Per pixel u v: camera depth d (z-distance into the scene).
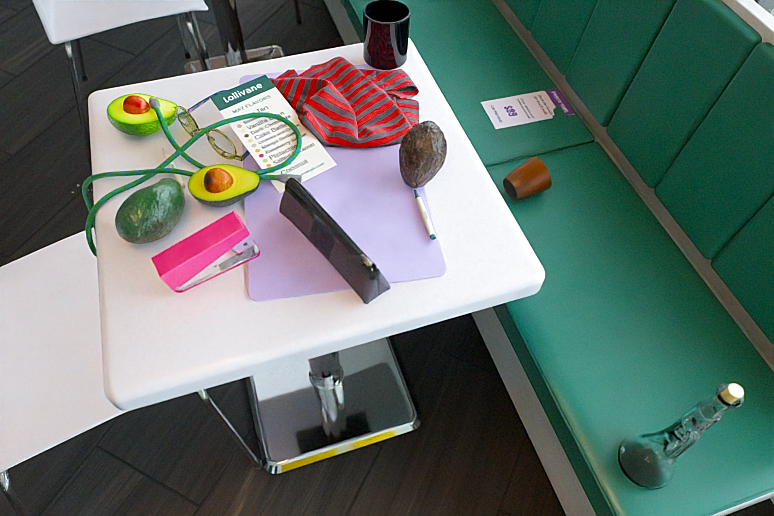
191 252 0.729
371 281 0.727
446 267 0.789
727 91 1.056
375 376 1.490
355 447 1.402
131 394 0.687
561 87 1.622
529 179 1.234
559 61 1.494
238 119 0.904
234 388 1.495
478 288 0.775
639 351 1.077
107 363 0.705
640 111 1.259
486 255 0.806
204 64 1.771
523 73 1.537
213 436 1.423
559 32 1.474
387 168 0.893
